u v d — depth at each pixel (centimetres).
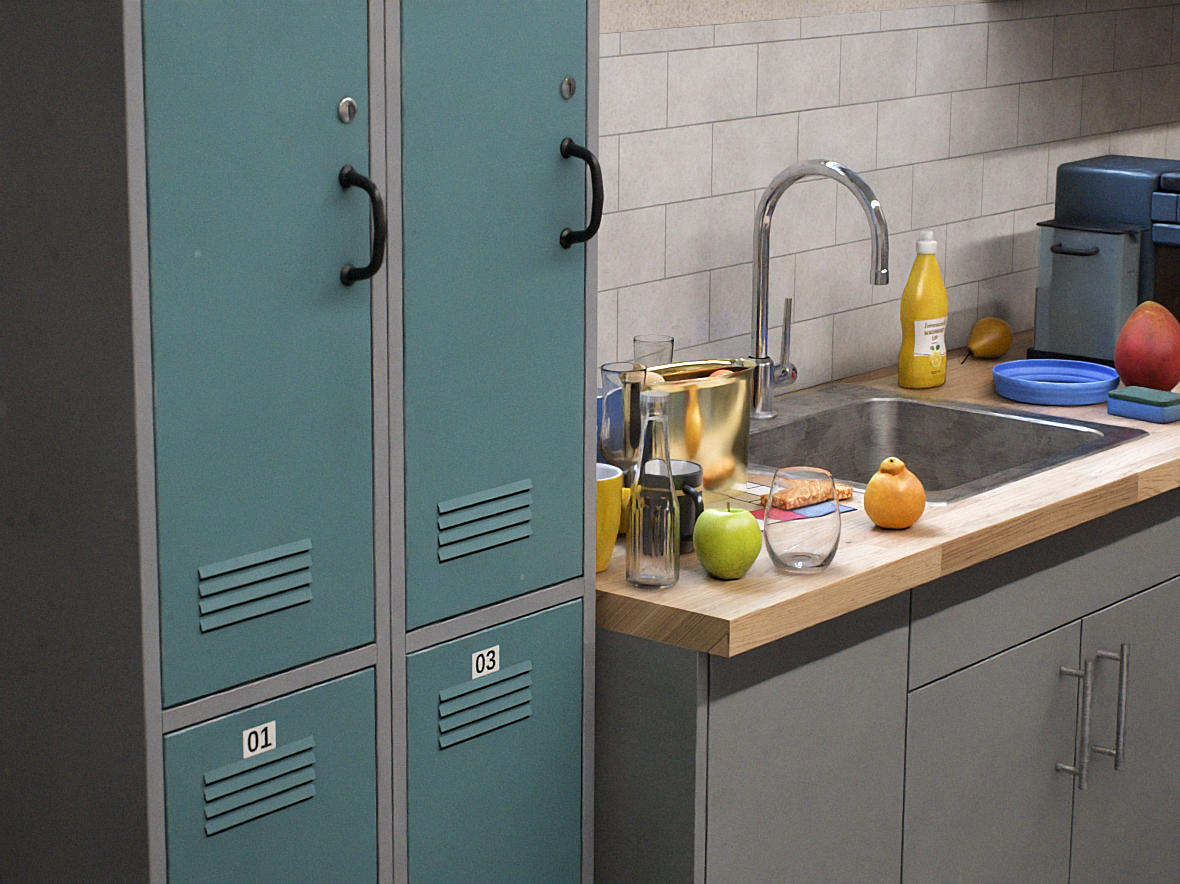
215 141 230.2
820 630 293.3
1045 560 330.4
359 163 244.2
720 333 368.9
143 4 221.9
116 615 233.7
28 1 227.7
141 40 222.3
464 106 254.1
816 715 295.1
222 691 240.8
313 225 240.8
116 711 235.9
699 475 296.0
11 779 247.4
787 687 289.8
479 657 267.4
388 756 259.0
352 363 247.3
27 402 236.7
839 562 294.5
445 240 254.7
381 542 253.8
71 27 224.7
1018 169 424.5
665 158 353.7
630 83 345.8
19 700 244.6
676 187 356.5
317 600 248.2
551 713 277.8
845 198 387.9
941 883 321.9
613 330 350.4
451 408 258.8
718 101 360.9
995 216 421.1
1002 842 332.2
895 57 392.7
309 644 248.2
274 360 239.5
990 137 416.5
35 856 247.0
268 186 235.8
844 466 375.8
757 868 290.4
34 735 244.0
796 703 291.7
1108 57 441.7
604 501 286.4
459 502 261.5
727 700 281.4
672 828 282.1
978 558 309.6
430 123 250.7
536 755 276.8
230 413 236.2
